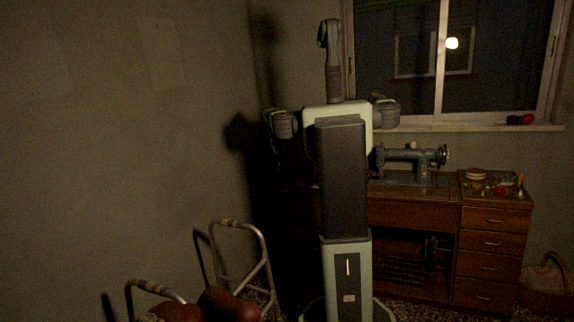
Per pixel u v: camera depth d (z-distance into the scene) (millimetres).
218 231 1999
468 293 1791
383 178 2001
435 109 2052
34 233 1052
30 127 1026
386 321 1596
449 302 1882
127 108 1352
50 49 1068
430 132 2025
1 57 948
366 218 1226
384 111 1231
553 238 1974
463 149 1987
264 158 2517
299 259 2427
